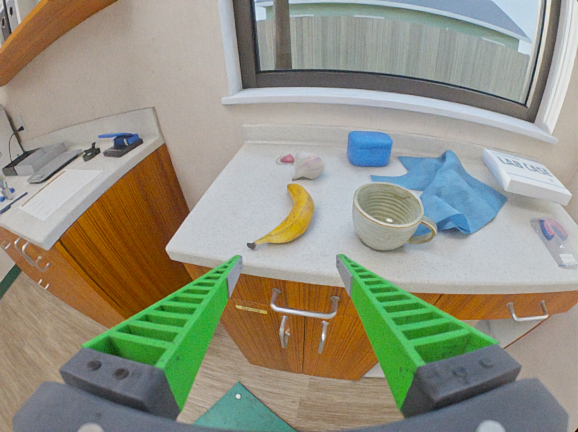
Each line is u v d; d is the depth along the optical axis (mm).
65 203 421
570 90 298
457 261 290
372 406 754
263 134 614
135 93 602
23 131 793
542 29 296
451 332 61
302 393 831
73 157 647
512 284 245
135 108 638
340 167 503
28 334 901
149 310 81
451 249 308
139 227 633
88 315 914
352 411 750
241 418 741
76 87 603
